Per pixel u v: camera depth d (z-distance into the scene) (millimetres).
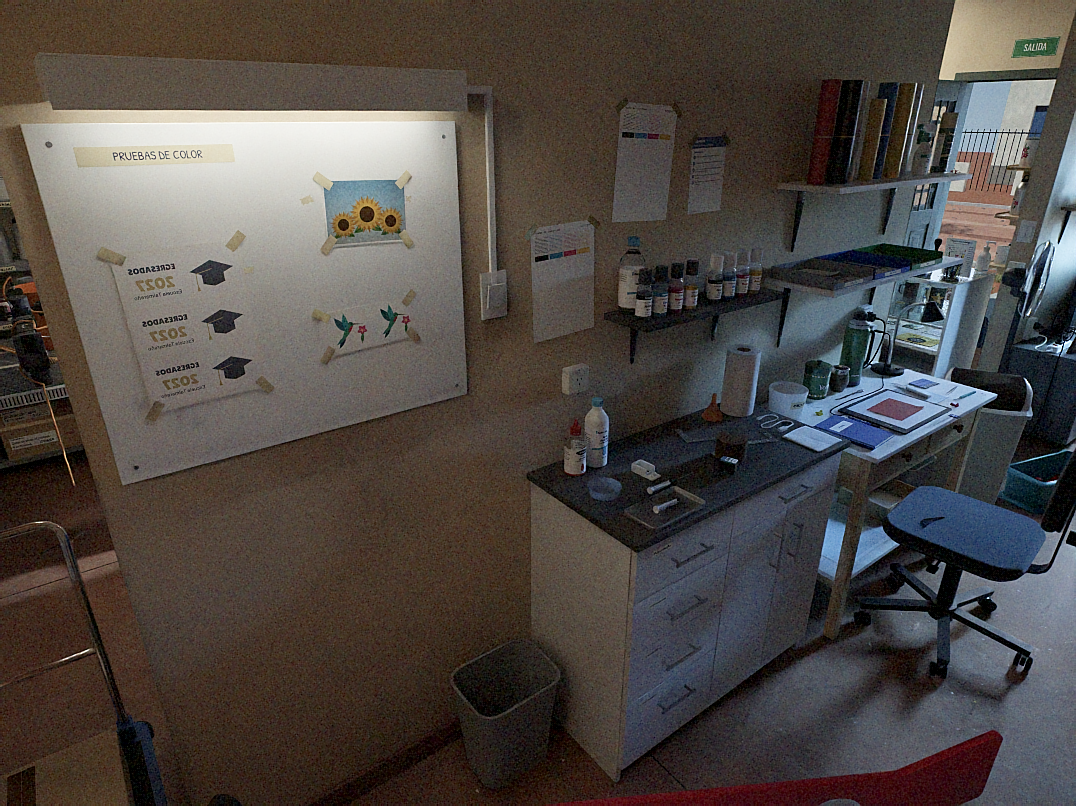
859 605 2641
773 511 1948
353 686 1770
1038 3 4391
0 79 992
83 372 1174
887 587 2742
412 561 1756
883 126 2220
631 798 598
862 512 2250
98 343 1162
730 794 602
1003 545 2202
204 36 1125
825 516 2172
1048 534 3086
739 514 1836
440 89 1263
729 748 2044
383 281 1444
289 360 1375
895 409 2454
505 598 2018
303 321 1366
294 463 1468
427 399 1608
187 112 1144
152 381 1232
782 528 2017
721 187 2013
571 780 1947
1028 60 4503
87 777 1468
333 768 1820
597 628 1819
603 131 1685
